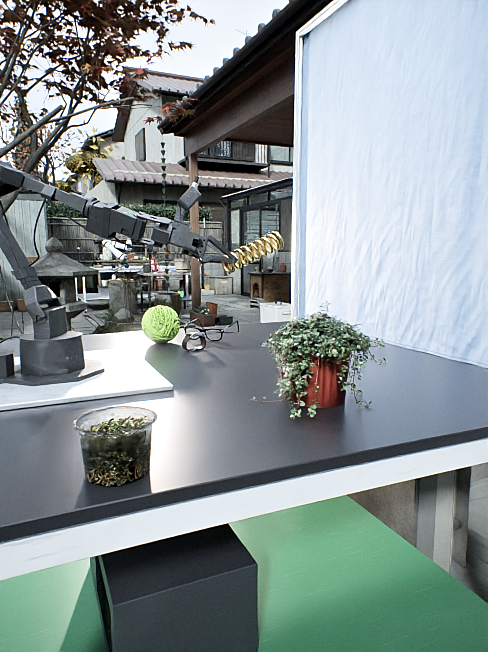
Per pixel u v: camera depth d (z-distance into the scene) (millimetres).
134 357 1202
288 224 9341
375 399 887
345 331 830
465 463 756
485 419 783
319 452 654
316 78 1678
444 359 1214
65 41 3881
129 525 550
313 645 981
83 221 10851
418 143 1273
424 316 1293
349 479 669
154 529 564
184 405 856
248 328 1721
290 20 3777
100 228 990
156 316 1373
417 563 1233
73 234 10803
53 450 666
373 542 1319
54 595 1127
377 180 1425
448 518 1519
